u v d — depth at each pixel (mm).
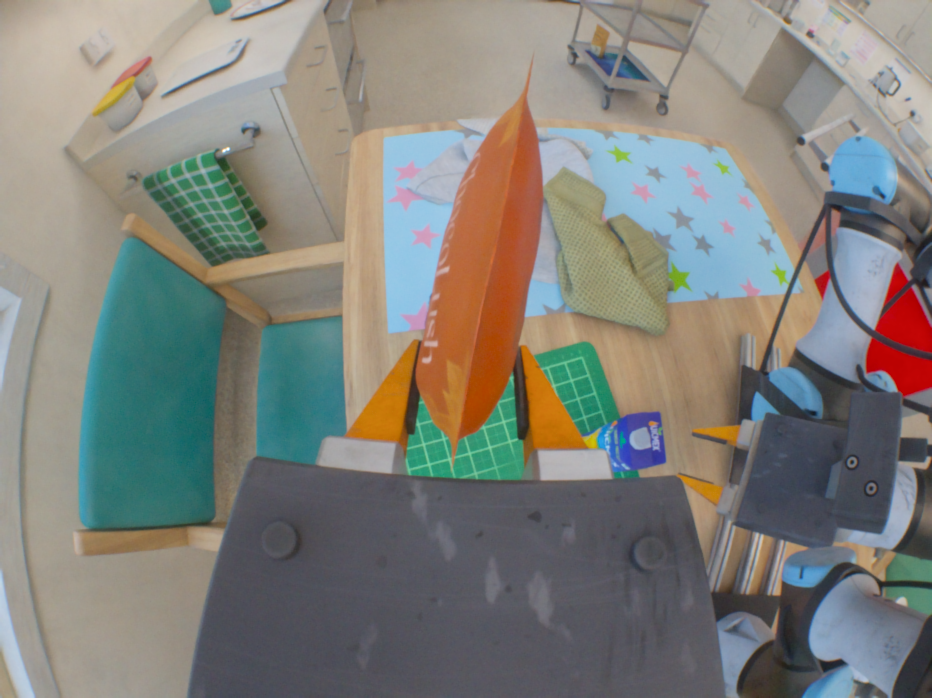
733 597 338
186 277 534
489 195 66
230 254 869
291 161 714
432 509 53
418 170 566
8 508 231
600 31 1628
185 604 662
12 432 282
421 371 80
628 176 586
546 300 493
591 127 632
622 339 480
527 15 2323
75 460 450
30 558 248
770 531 170
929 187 766
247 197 723
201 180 590
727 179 616
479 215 68
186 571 724
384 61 1923
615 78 1694
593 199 515
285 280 1191
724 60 2104
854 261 192
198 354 551
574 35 1761
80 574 361
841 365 212
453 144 564
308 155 723
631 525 51
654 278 488
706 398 456
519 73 1891
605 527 51
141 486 368
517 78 1866
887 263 166
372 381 449
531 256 80
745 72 1942
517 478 415
